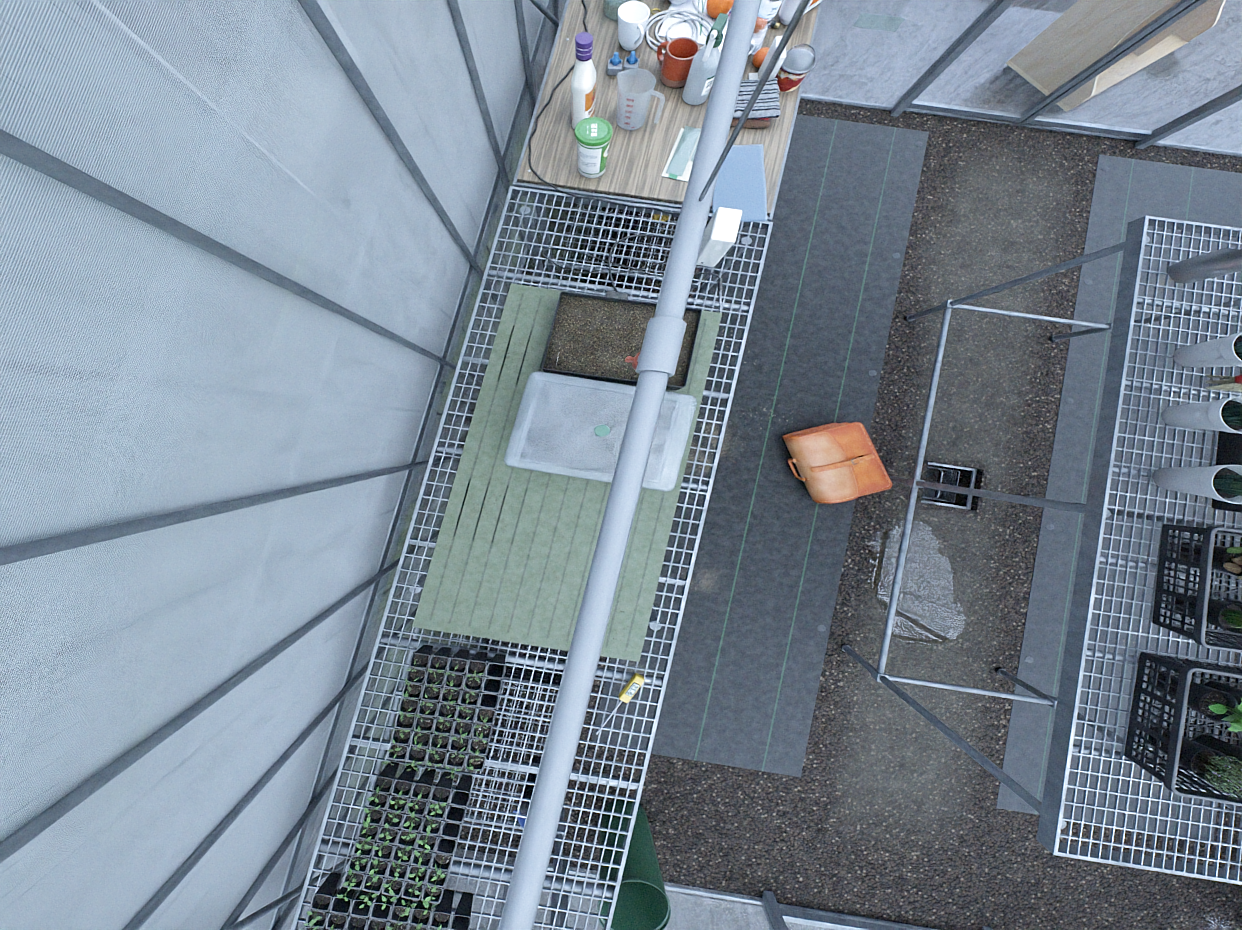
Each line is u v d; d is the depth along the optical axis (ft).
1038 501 3.505
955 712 5.178
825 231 5.758
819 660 5.233
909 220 5.770
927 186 5.822
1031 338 5.617
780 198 5.804
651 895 4.385
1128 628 2.928
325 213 1.864
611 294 3.115
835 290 5.679
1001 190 5.814
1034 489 5.430
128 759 1.526
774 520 5.395
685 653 5.245
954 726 5.163
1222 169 5.835
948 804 5.080
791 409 5.529
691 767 5.126
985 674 5.219
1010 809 5.067
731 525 5.390
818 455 4.974
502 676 2.762
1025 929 4.951
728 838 5.051
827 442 4.981
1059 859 5.020
